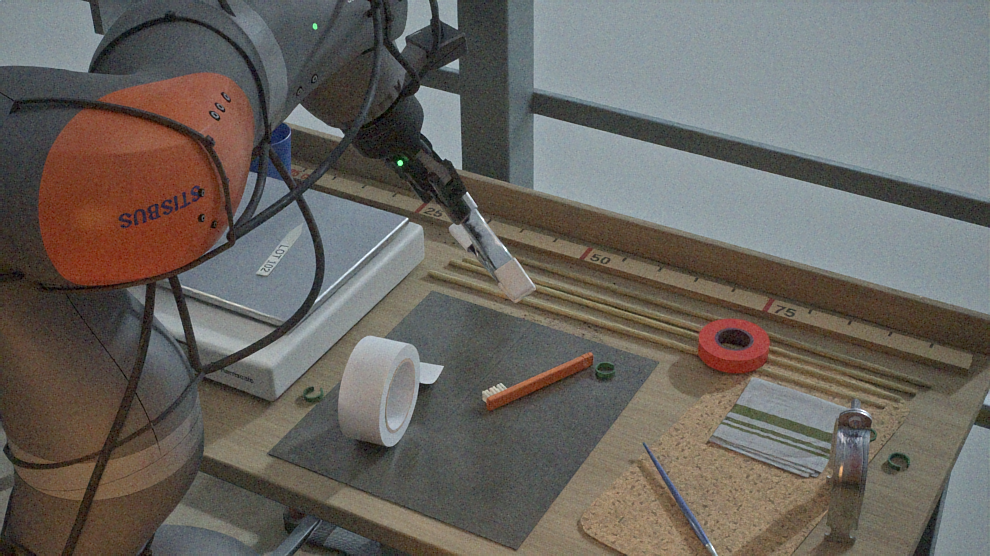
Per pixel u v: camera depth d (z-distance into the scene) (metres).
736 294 1.900
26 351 0.995
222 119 0.966
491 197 2.070
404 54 1.418
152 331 1.048
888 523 1.579
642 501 1.609
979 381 1.768
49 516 1.055
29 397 1.005
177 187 0.916
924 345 1.806
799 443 1.673
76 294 1.020
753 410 1.721
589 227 2.011
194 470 1.086
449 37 1.412
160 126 0.921
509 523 1.589
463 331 1.865
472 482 1.642
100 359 1.011
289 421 1.734
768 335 1.838
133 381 1.001
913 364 1.796
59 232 0.909
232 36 1.080
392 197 2.106
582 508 1.607
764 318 1.876
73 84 0.933
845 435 1.513
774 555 1.540
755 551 1.546
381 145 1.401
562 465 1.661
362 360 1.639
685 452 1.672
